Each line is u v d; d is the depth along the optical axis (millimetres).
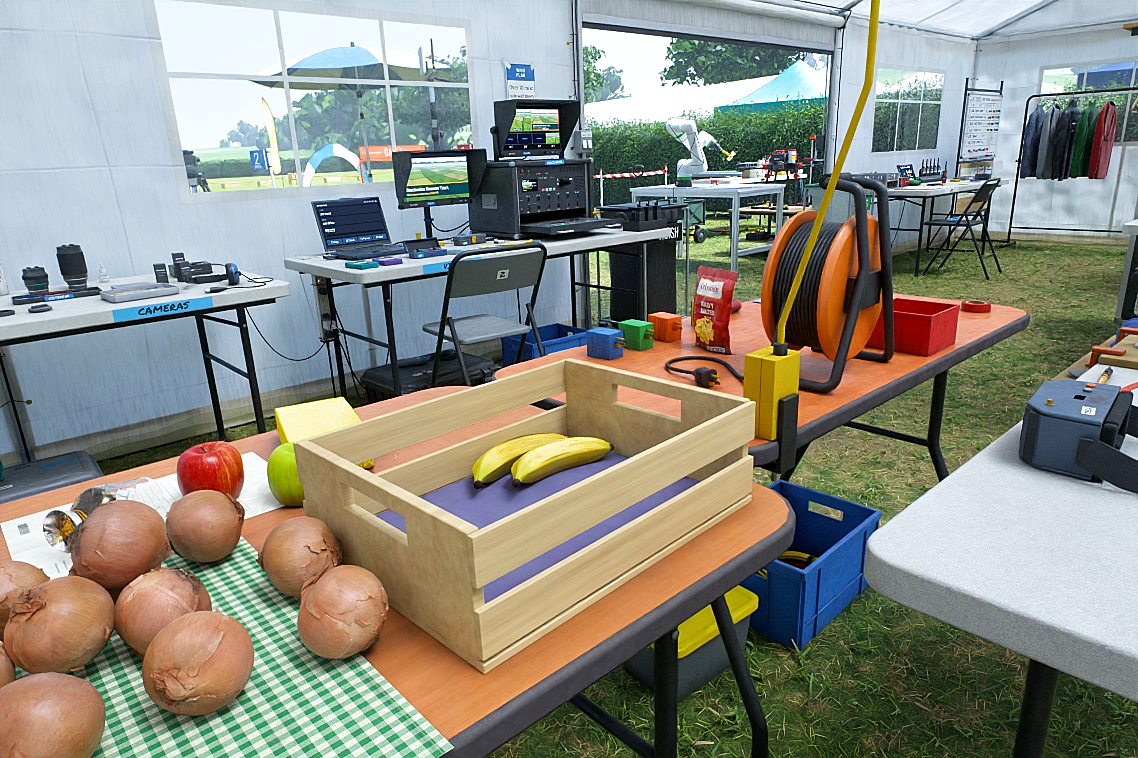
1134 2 6938
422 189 3523
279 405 3496
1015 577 682
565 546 747
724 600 1260
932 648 1701
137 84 2861
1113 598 646
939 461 1825
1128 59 7033
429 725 531
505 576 698
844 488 2483
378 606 594
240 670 540
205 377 3245
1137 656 576
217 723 541
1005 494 841
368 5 3409
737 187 6714
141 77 2864
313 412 1057
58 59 2683
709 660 1594
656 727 887
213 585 721
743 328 1663
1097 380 1216
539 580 609
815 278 1186
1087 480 865
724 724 1502
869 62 830
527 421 976
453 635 603
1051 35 7439
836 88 6238
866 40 6414
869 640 1725
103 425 3013
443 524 571
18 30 2587
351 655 595
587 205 3875
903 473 2603
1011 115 7860
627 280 4528
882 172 7080
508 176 3509
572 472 920
